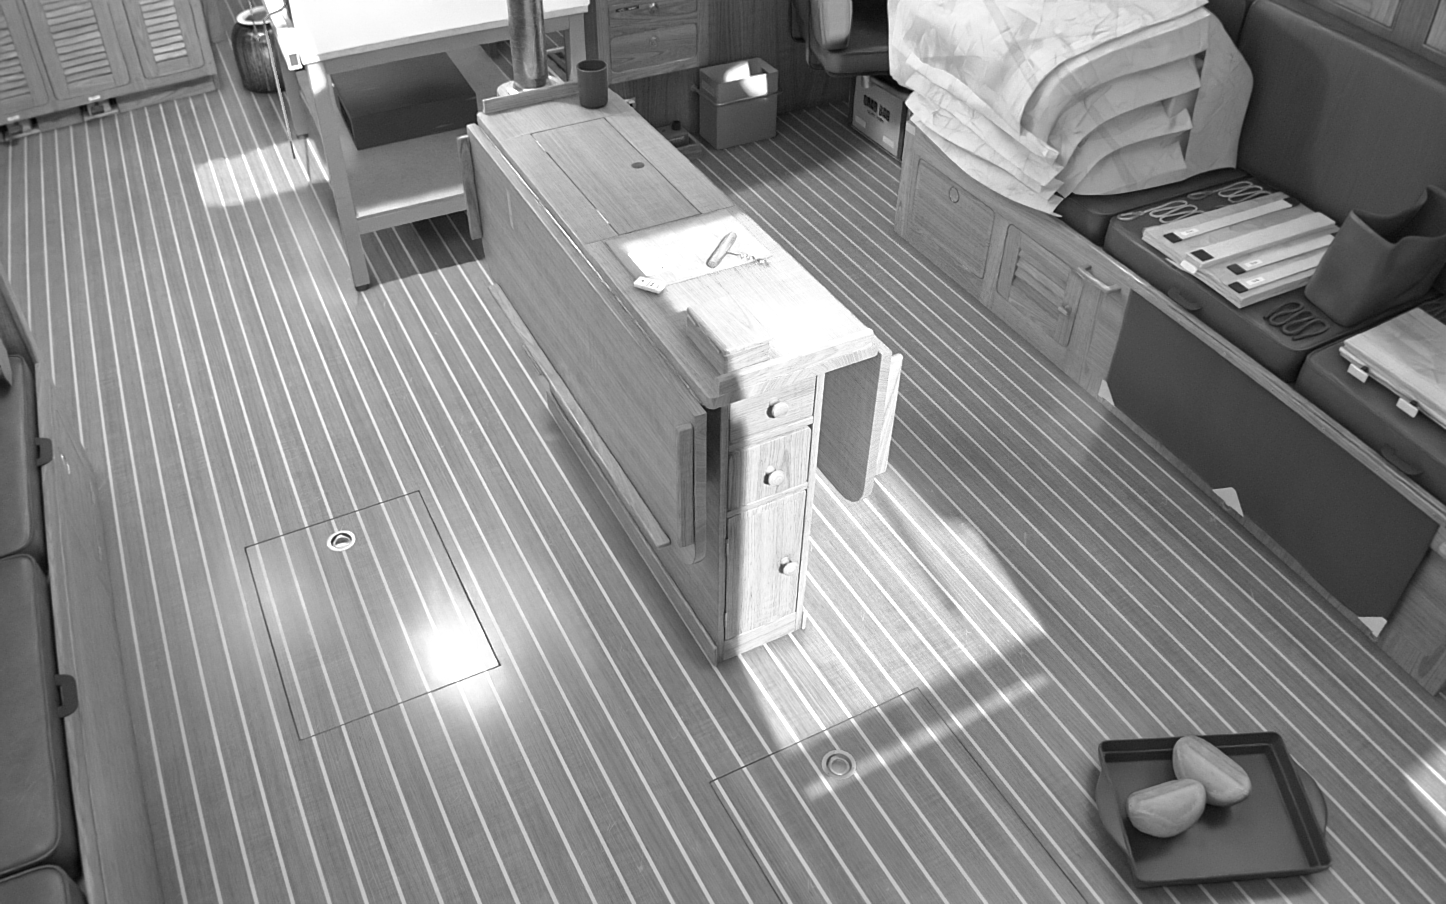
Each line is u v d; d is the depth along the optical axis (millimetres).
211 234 3356
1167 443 2561
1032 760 2000
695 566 2096
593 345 1976
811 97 3991
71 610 1830
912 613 2261
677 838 1885
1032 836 1885
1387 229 2213
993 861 1851
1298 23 2473
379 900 1788
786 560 2053
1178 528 2442
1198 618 2248
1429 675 2083
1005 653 2185
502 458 2601
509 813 1916
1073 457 2617
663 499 1882
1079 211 2629
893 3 2884
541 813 1917
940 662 2169
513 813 1916
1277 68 2559
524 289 2302
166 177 3640
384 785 1952
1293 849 1843
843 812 1924
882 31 3347
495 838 1879
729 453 1820
